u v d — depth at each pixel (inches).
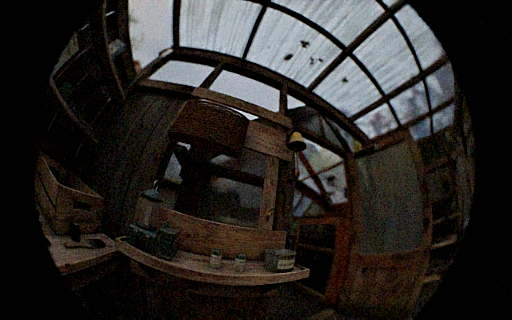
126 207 14.47
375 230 29.34
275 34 27.64
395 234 20.99
